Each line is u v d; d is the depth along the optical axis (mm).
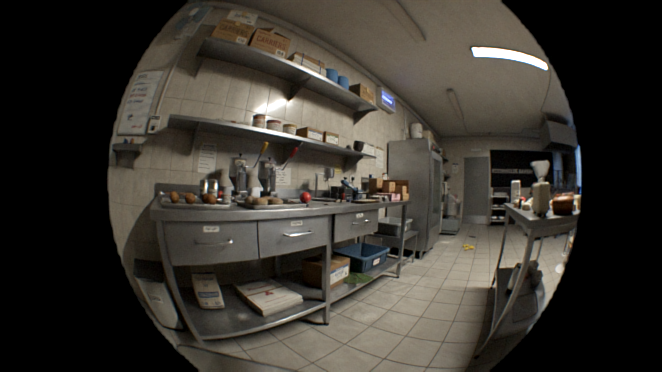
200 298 768
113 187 388
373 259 1903
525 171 4256
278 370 220
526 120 3109
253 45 1149
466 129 5096
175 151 1000
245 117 1462
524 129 3706
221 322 728
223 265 1288
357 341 1047
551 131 2034
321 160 2151
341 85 2035
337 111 2331
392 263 2073
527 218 562
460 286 1716
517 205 1043
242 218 790
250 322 838
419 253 3121
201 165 1186
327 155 2219
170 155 966
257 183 1582
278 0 1224
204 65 1067
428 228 2756
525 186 4246
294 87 1775
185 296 803
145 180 776
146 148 767
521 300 676
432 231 2904
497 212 4926
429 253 3069
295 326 1185
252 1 1119
